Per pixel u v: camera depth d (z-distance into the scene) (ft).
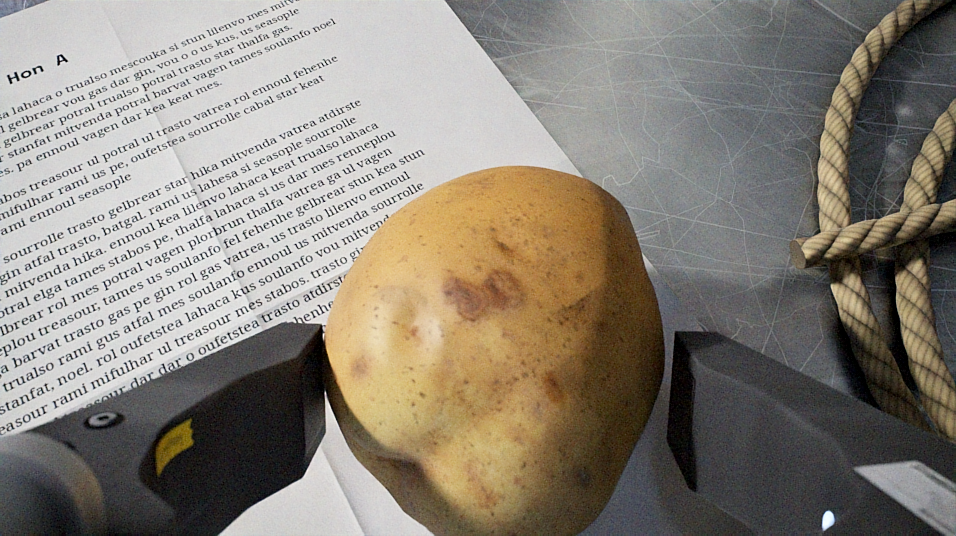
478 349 0.426
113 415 0.365
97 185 0.740
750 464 0.422
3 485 0.242
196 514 0.392
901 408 0.615
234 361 0.444
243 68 0.811
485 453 0.428
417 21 0.845
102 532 0.268
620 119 0.786
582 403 0.428
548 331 0.429
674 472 0.616
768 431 0.404
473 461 0.432
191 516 0.388
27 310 0.678
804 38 0.841
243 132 0.771
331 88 0.799
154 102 0.788
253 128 0.774
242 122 0.777
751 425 0.419
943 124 0.749
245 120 0.779
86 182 0.742
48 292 0.686
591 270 0.453
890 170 0.759
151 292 0.687
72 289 0.688
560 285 0.442
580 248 0.459
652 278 0.698
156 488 0.347
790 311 0.686
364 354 0.444
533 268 0.444
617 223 0.494
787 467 0.389
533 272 0.442
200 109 0.785
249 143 0.765
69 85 0.798
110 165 0.751
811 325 0.680
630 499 0.606
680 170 0.757
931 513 0.290
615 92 0.803
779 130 0.781
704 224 0.728
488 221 0.462
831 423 0.370
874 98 0.802
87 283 0.691
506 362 0.423
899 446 0.347
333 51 0.823
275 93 0.795
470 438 0.428
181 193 0.737
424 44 0.829
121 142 0.764
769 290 0.696
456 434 0.430
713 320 0.682
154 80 0.802
